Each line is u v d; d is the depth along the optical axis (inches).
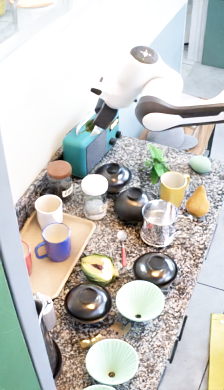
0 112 43.77
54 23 51.73
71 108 60.03
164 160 60.80
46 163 57.60
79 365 41.30
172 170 61.64
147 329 44.29
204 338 79.69
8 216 9.56
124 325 44.62
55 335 43.64
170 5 92.75
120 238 52.86
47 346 37.29
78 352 42.33
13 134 47.55
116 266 50.00
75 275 49.04
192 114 41.09
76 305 42.68
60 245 47.81
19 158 50.39
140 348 42.73
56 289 47.49
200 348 78.19
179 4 100.14
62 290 47.59
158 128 42.75
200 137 93.56
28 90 47.73
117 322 44.85
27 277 11.39
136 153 64.15
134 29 74.86
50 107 54.03
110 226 54.24
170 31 98.93
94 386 36.49
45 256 49.51
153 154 59.93
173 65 111.16
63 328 44.25
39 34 49.32
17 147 49.22
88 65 61.06
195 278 48.85
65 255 49.35
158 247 52.00
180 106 41.15
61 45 51.65
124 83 43.47
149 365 41.37
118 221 54.83
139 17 75.48
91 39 59.28
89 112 60.14
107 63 67.65
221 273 90.44
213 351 77.14
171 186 57.53
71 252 51.16
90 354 38.99
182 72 150.03
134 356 38.86
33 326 12.71
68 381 40.03
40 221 51.92
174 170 61.65
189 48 153.98
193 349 78.08
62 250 48.48
